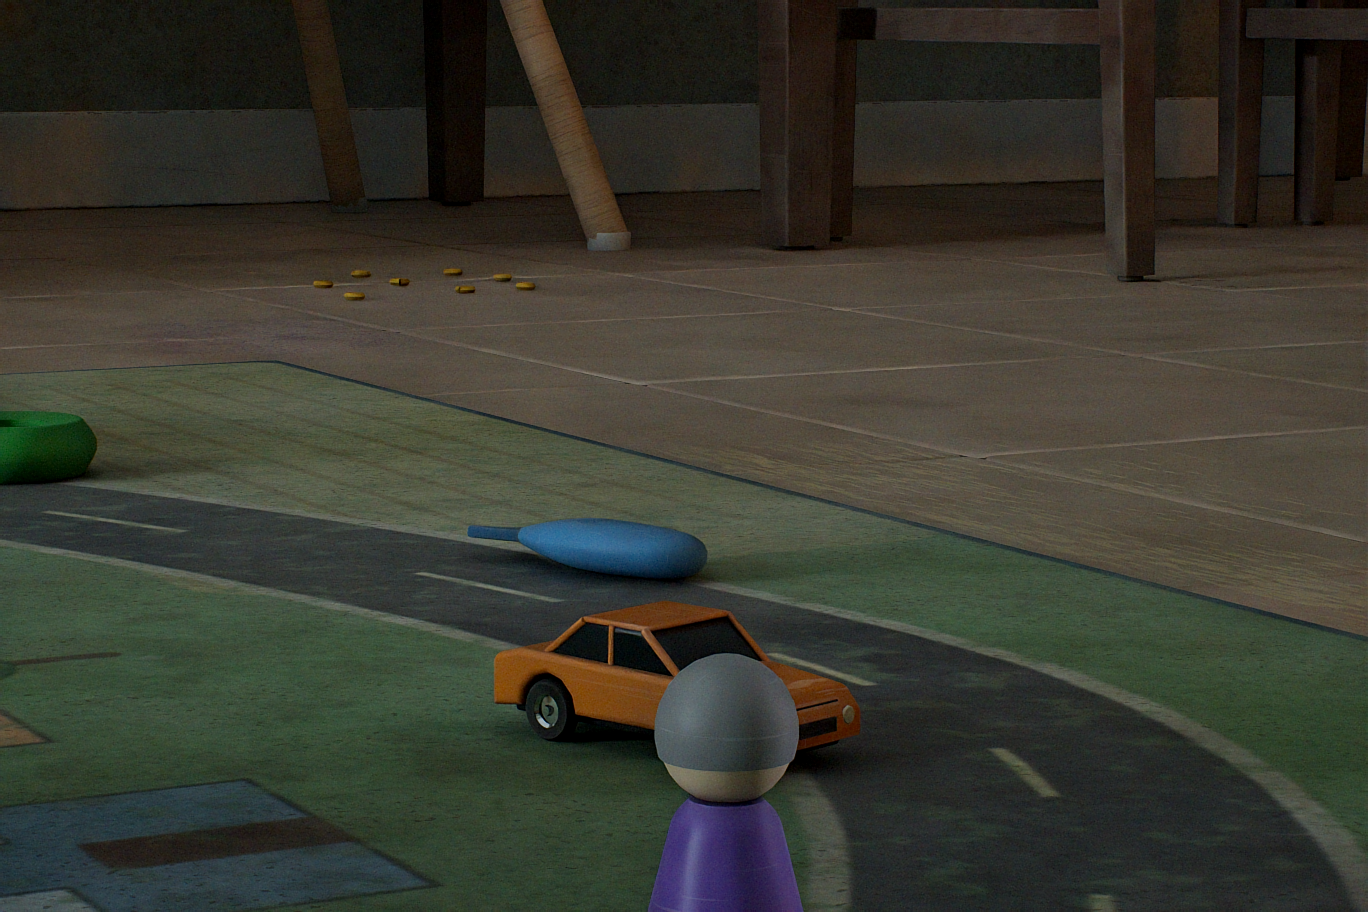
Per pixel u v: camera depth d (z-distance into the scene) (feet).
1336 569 3.732
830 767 2.663
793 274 7.735
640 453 4.509
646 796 2.564
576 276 7.659
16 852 2.390
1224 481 4.410
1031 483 4.383
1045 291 7.307
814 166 8.436
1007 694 2.947
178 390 5.216
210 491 4.146
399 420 4.854
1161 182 11.751
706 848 1.821
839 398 5.321
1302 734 2.790
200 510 3.992
